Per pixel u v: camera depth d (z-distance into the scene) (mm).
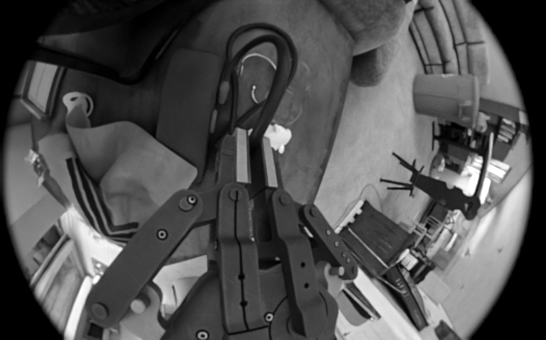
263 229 75
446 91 597
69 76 63
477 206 313
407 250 729
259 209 73
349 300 872
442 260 2281
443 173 2341
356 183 1086
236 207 54
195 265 372
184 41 122
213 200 56
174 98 123
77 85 78
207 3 105
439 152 1697
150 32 87
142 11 52
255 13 129
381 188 1285
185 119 134
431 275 1355
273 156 88
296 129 214
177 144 141
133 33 79
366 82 355
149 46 95
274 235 58
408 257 774
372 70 303
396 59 770
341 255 66
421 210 2975
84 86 86
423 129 1292
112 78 88
